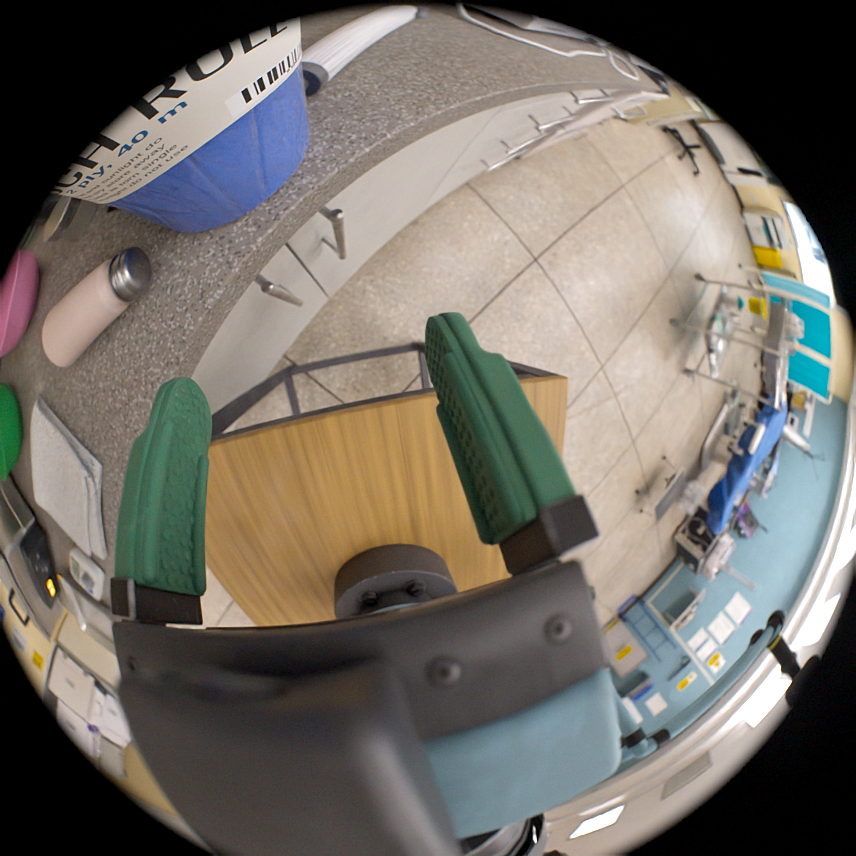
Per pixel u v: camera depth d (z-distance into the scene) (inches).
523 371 13.00
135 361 5.09
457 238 34.07
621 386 51.72
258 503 10.43
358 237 17.20
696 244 38.63
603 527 71.39
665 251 39.14
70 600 6.25
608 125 21.25
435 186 18.64
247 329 13.26
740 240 37.74
